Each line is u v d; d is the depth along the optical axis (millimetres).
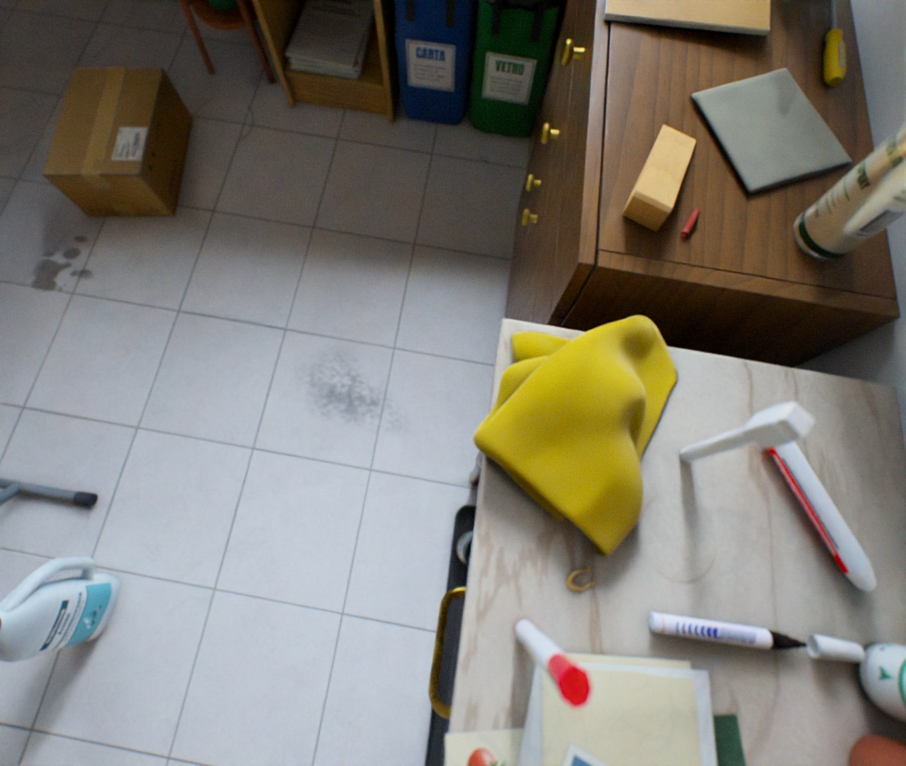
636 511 352
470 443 1191
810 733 331
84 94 1285
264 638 1055
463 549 1000
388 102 1413
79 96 1283
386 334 1274
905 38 456
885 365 428
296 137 1464
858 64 492
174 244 1345
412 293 1312
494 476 379
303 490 1150
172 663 1038
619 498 346
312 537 1119
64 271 1315
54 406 1202
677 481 381
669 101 472
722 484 381
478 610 350
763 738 330
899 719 317
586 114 479
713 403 401
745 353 517
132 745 992
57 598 898
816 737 330
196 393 1217
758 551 366
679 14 493
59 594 905
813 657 339
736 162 444
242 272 1322
